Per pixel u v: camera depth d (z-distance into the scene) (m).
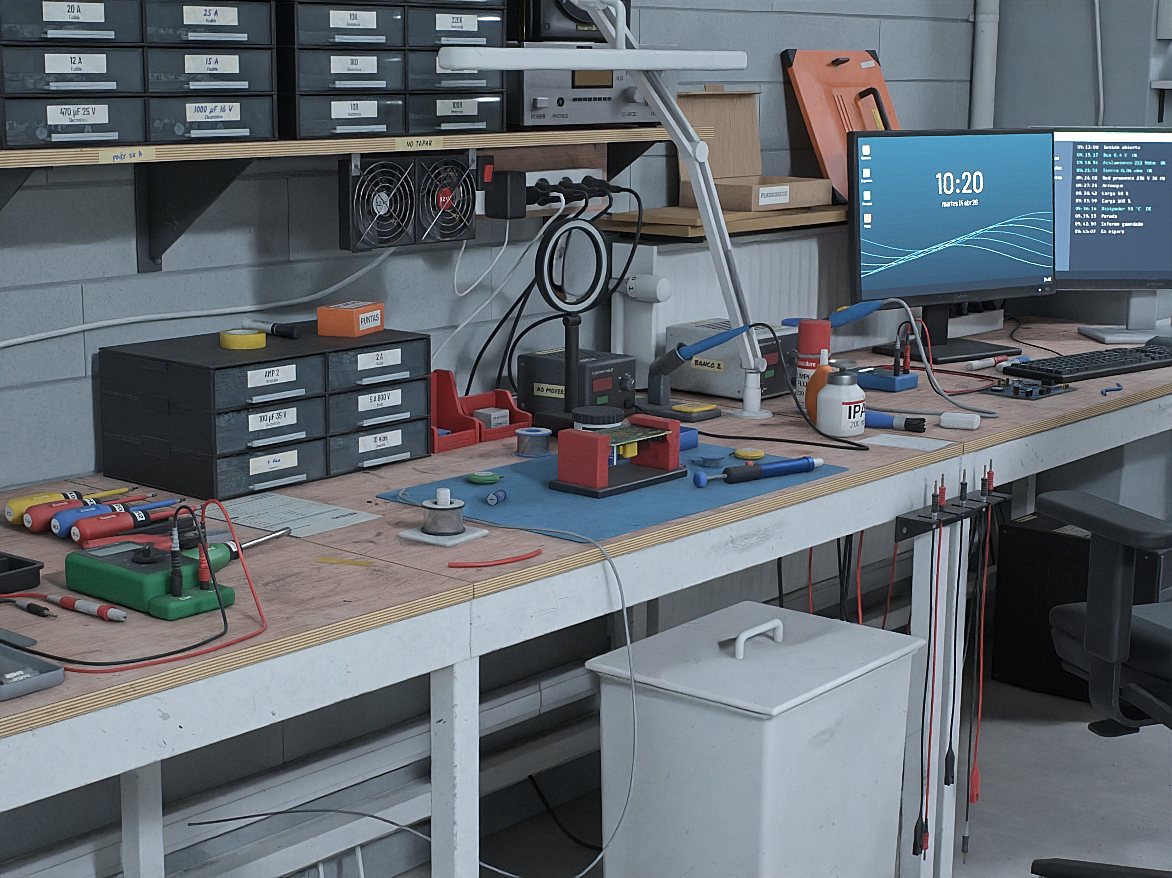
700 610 3.595
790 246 3.658
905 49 4.096
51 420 2.592
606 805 2.698
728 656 2.690
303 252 2.891
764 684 2.572
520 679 3.409
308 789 2.992
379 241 2.637
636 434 2.611
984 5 4.251
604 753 2.684
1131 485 4.358
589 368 3.006
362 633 2.012
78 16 2.218
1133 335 3.997
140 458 2.576
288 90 2.478
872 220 3.609
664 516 2.437
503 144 2.753
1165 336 3.988
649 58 2.669
